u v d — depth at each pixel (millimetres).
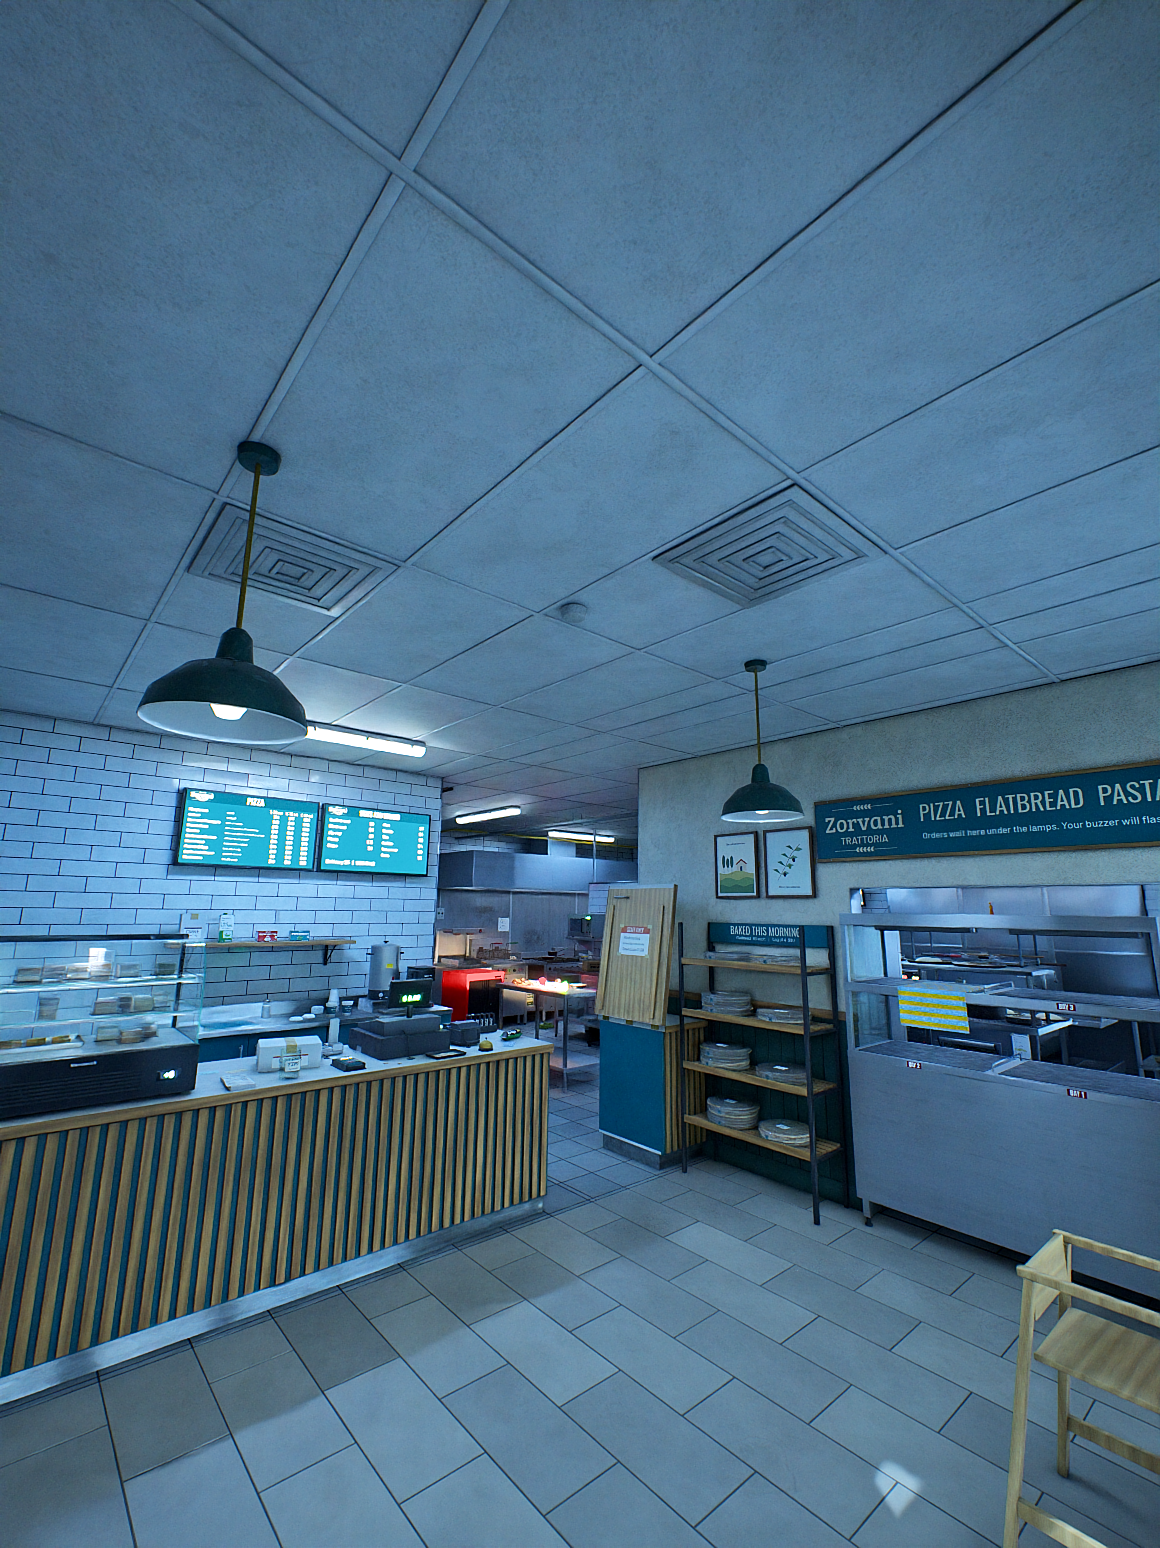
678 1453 2121
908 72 974
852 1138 3957
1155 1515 1922
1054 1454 2135
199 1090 2844
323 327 1414
